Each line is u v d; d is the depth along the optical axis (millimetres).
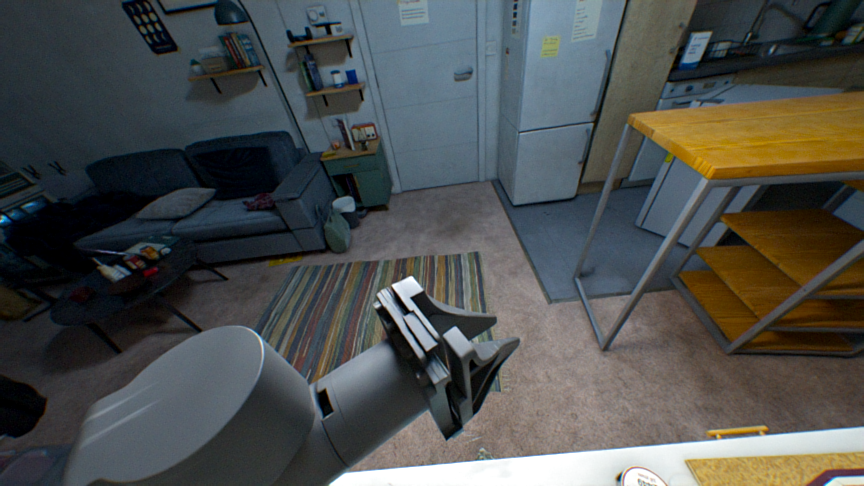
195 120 2324
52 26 1883
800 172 666
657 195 1784
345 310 1728
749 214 1260
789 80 1829
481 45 2062
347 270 2022
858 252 810
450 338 152
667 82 1817
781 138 749
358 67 2130
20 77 2065
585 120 1903
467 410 188
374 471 481
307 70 2067
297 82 2177
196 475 91
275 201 1993
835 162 643
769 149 712
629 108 1898
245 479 106
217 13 1472
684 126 889
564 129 1938
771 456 424
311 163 2187
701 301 1405
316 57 2074
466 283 1776
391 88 2240
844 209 1747
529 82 1729
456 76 2206
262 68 2063
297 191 1831
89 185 2575
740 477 411
